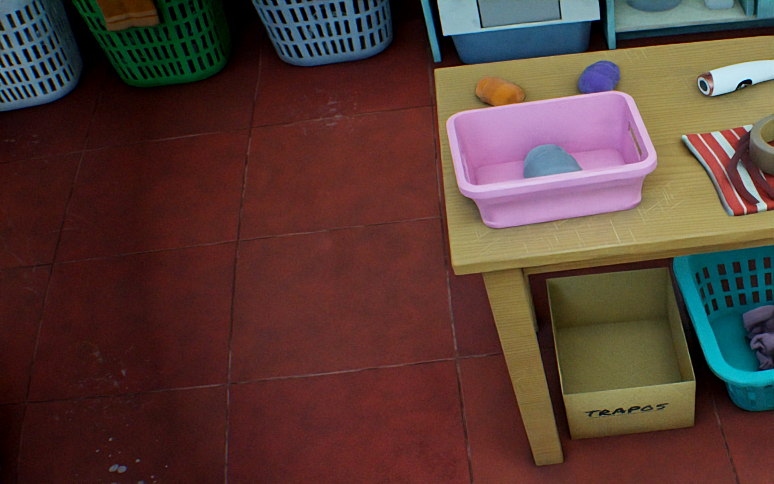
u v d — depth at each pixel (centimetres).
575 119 141.6
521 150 143.5
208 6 260.2
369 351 210.0
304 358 208.3
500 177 142.4
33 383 200.7
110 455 189.1
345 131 259.2
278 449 192.3
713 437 196.5
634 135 149.4
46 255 227.5
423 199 241.9
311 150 254.1
